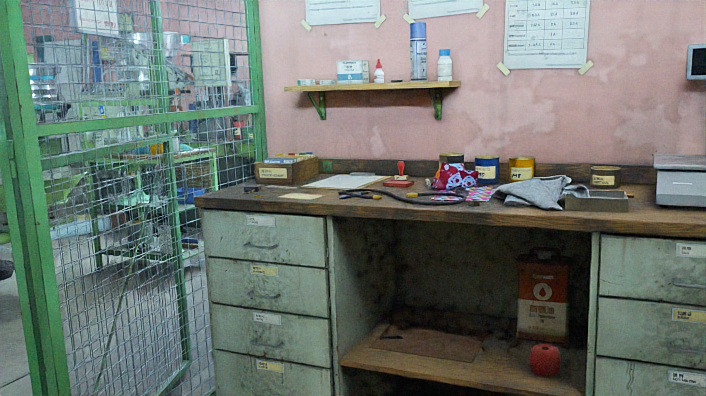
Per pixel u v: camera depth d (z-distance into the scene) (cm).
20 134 151.4
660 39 188.4
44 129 157.0
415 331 212.4
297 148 246.7
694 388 150.6
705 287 142.0
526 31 203.2
